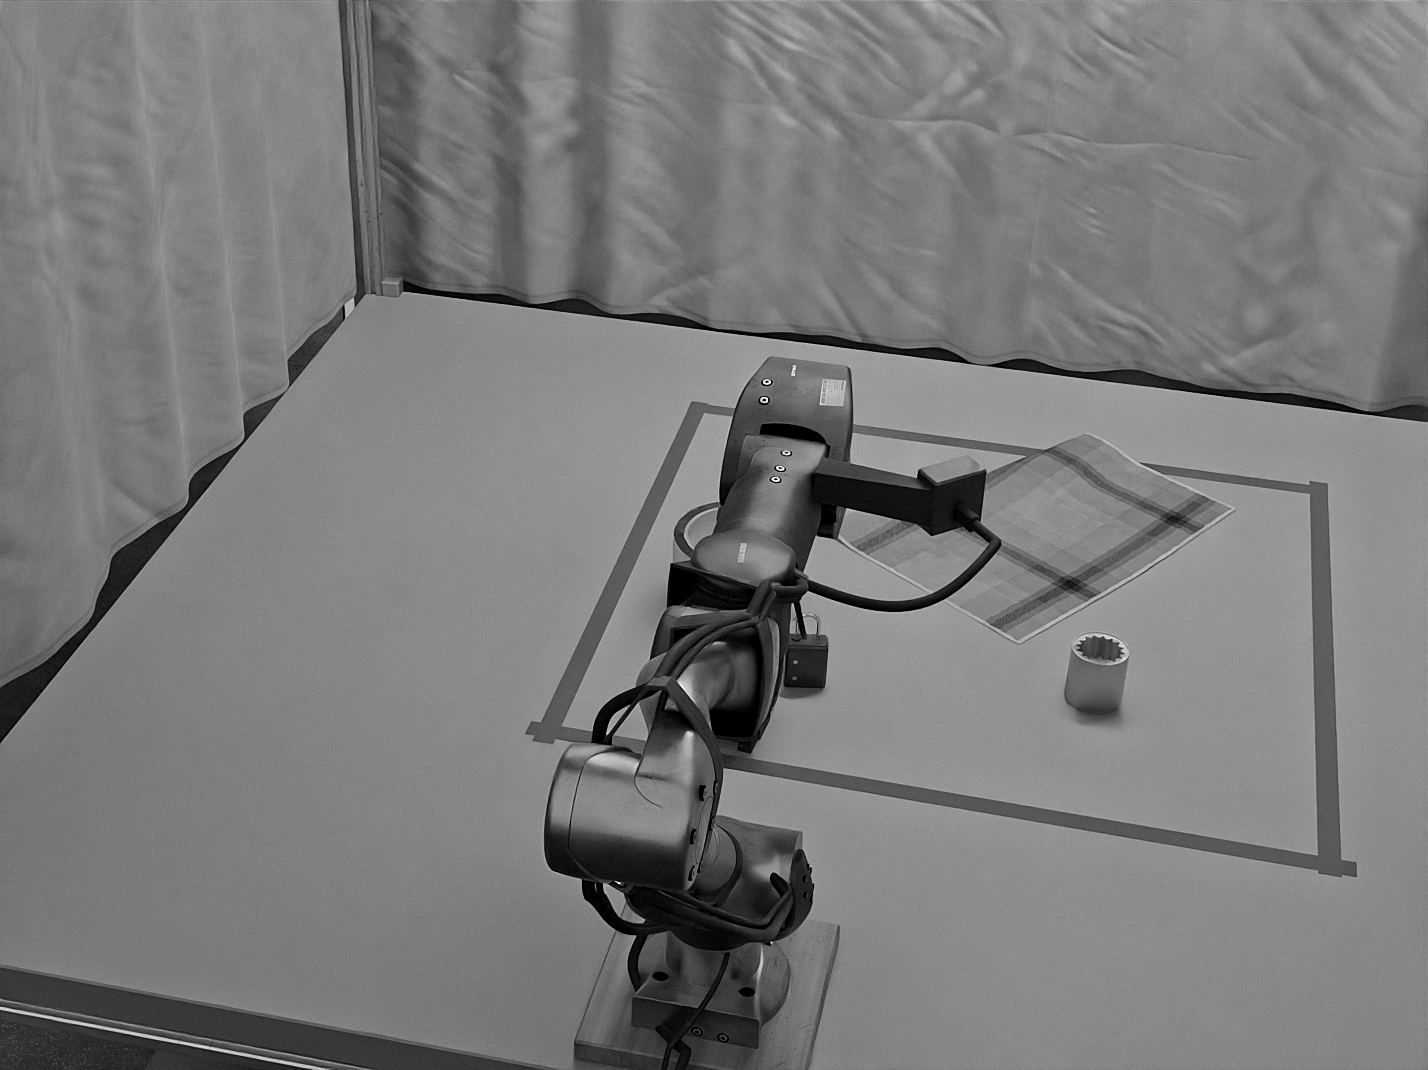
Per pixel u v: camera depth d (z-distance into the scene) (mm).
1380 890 1583
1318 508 2041
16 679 2673
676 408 2168
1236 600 1903
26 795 1625
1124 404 2205
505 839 1600
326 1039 1440
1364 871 1600
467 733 1707
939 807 1647
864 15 2111
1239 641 1849
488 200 2315
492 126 2267
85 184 1742
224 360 2021
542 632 1828
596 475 2051
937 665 1805
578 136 2266
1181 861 1603
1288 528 2009
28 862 1562
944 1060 1425
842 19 2123
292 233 2190
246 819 1610
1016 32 2074
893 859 1594
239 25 1953
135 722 1705
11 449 1663
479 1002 1457
